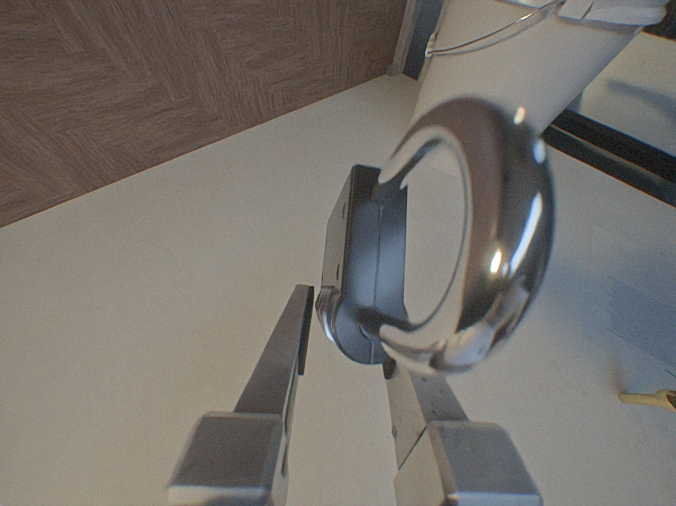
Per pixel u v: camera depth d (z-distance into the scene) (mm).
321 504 226
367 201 59
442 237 418
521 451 262
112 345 282
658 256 439
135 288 321
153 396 259
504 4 298
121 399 255
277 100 546
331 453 247
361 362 51
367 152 531
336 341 53
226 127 500
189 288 327
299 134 545
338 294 58
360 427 261
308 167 486
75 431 238
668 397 255
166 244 361
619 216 491
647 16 273
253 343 297
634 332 352
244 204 417
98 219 374
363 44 621
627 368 323
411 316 335
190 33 363
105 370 268
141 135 402
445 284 367
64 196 381
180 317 306
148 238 364
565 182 538
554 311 359
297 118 580
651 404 272
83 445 233
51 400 249
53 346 276
